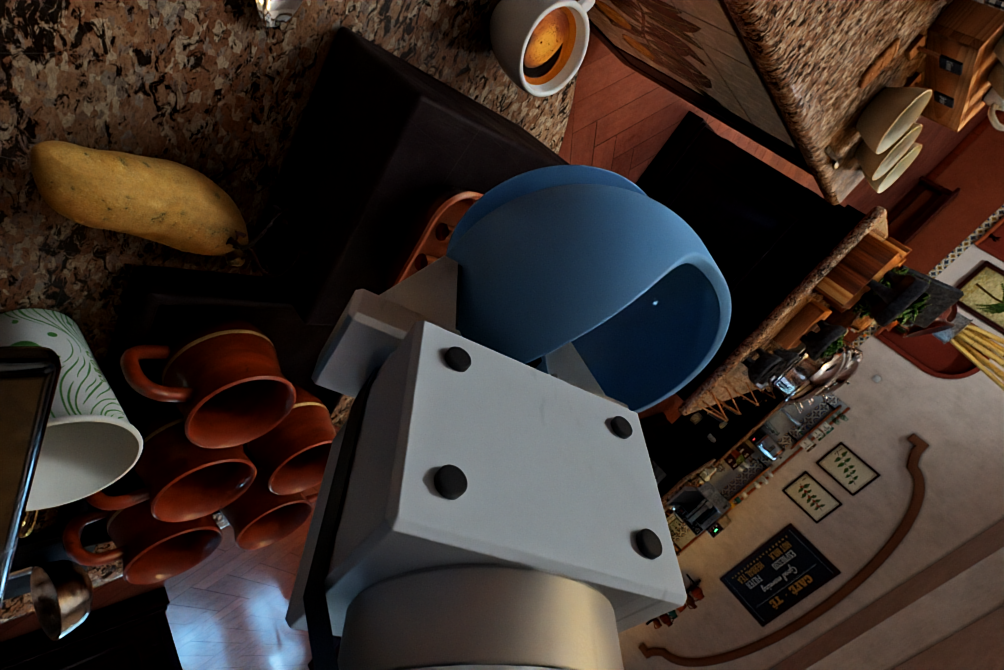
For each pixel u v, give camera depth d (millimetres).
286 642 4102
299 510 554
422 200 331
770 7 554
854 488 7479
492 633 80
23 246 303
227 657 3539
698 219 2305
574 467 111
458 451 96
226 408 411
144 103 290
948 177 6869
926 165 6481
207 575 2580
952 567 6421
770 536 8155
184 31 279
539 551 91
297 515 554
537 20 342
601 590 98
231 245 329
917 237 7063
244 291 390
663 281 230
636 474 121
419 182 319
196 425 372
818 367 2721
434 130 299
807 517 7843
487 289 162
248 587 2967
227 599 2909
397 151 294
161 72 285
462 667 74
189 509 427
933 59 950
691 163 2327
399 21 345
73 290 337
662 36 1027
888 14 740
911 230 6831
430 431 95
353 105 312
